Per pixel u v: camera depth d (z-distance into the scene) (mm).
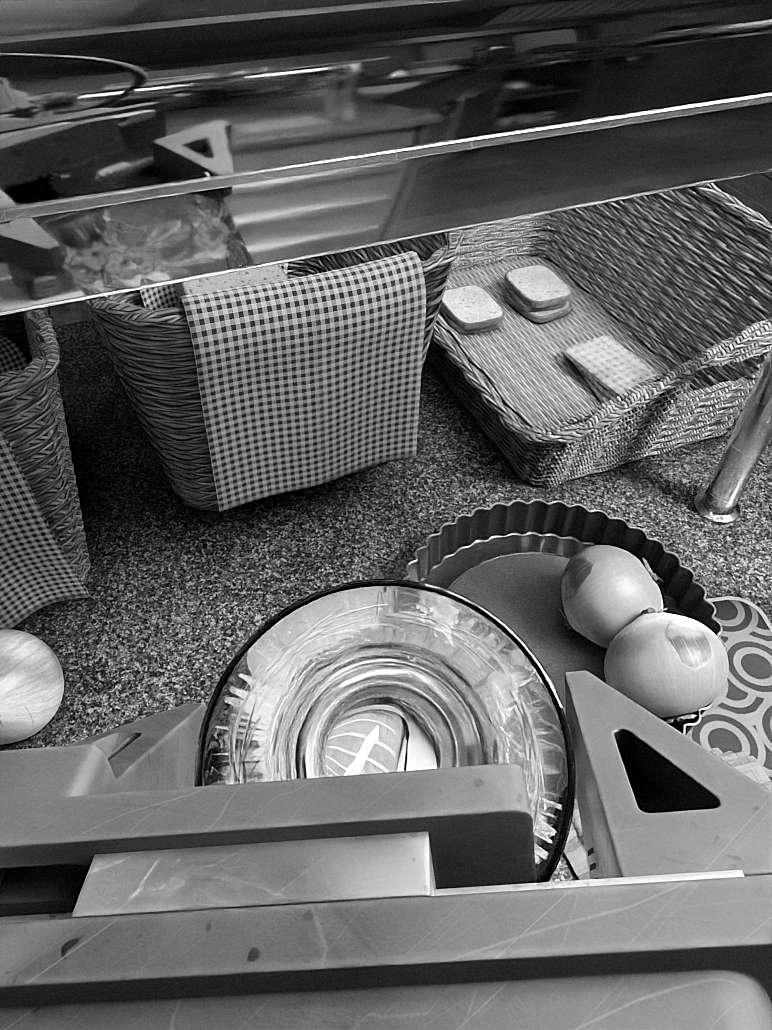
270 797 98
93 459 789
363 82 176
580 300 1001
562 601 681
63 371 883
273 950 80
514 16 181
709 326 844
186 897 90
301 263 926
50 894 102
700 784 122
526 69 189
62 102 156
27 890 103
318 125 179
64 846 96
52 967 82
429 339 688
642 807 138
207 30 160
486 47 183
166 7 156
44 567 594
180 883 92
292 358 593
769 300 778
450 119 190
